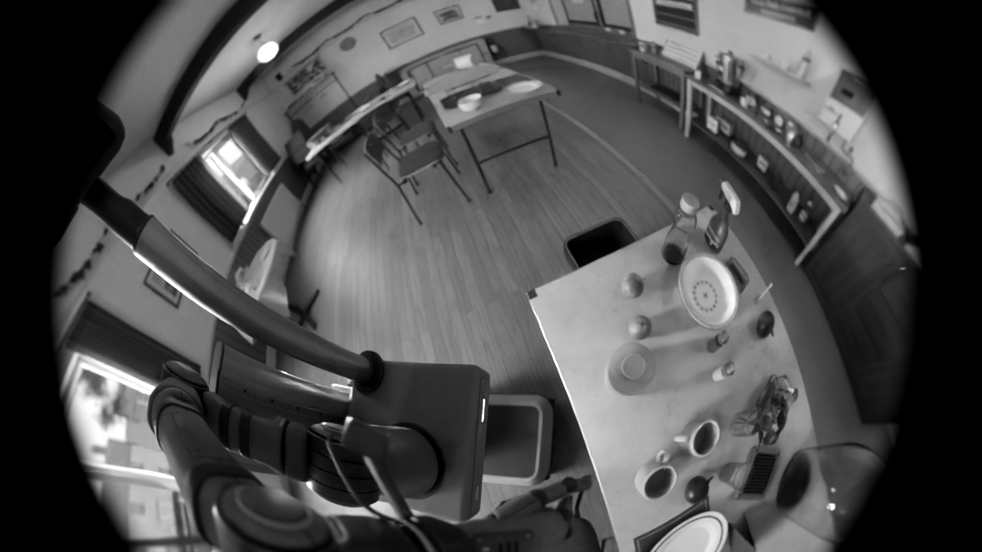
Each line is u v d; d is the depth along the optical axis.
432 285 1.789
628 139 1.864
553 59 3.551
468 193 2.101
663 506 0.334
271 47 0.946
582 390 0.554
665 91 1.694
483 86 1.559
